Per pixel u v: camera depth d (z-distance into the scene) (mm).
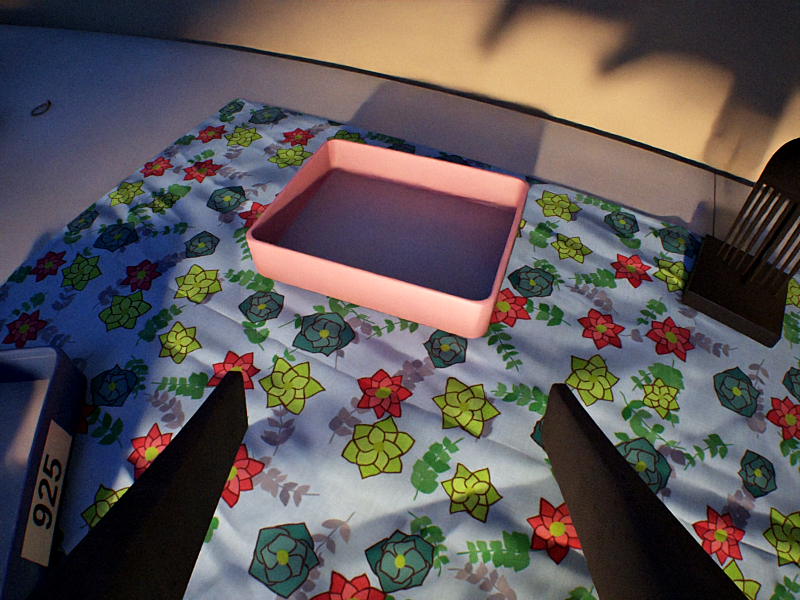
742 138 336
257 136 375
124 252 291
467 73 415
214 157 357
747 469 201
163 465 76
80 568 53
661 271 281
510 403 226
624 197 329
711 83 321
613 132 389
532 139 374
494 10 364
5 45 582
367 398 227
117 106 422
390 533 188
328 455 210
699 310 259
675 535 65
